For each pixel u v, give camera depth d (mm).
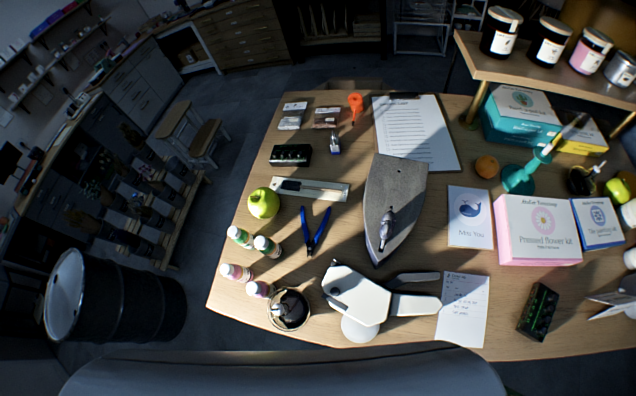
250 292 378
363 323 363
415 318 380
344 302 389
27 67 1165
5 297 834
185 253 1458
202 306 1244
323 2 1809
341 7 2133
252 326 1139
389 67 2020
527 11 2422
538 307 299
